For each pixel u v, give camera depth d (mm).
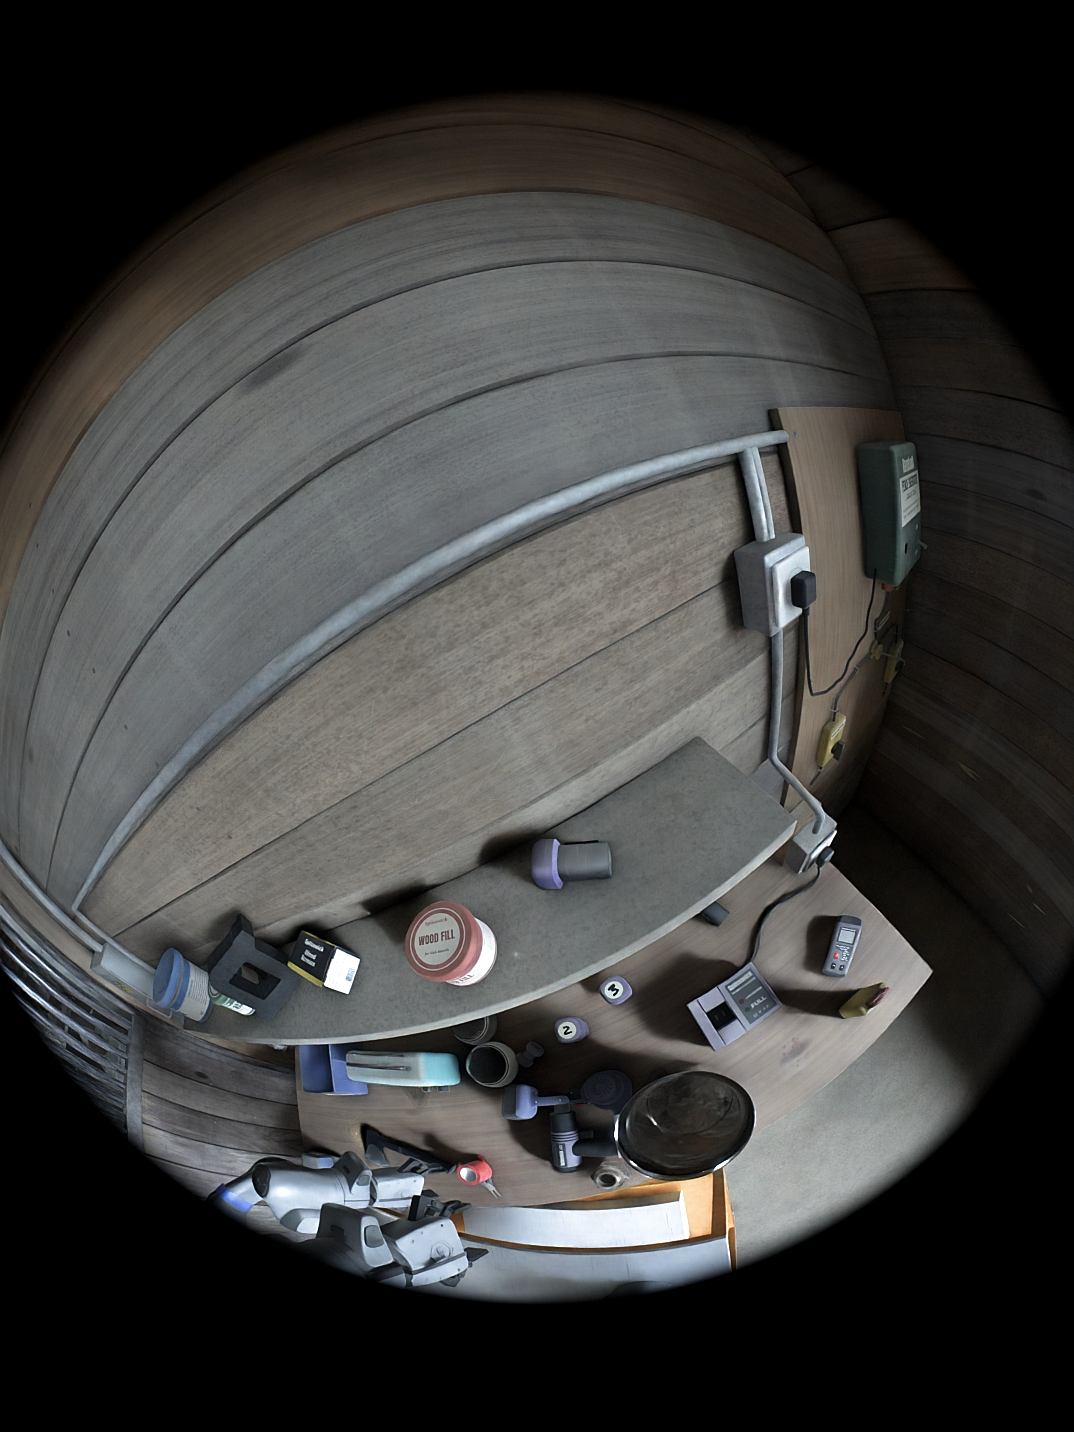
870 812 1106
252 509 189
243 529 195
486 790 385
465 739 348
